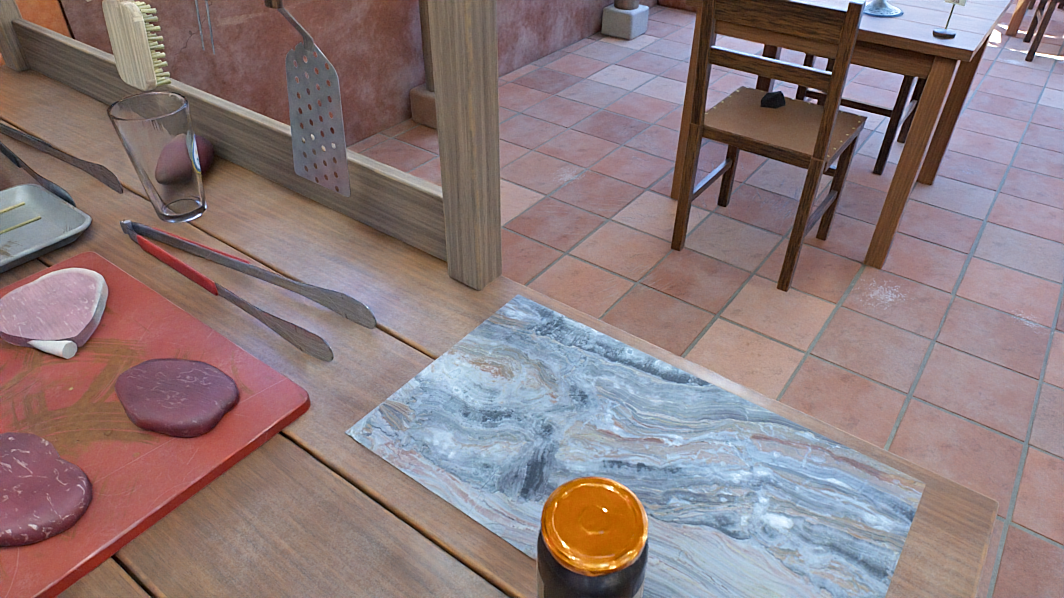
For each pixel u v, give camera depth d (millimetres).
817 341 2102
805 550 555
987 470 1729
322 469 611
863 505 589
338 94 692
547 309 789
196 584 526
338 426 650
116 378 675
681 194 2342
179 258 858
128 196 973
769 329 2140
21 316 720
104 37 2131
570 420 659
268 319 739
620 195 2770
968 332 2143
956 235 2577
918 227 2617
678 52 4096
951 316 2204
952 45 1942
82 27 2073
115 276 804
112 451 606
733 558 549
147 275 829
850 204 2743
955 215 2691
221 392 639
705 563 545
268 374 683
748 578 536
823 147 1986
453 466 615
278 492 592
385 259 863
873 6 2175
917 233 2583
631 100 3524
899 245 2518
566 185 2826
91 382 670
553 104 3468
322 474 607
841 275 2368
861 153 3097
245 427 629
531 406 672
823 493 598
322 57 685
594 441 639
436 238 847
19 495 553
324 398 678
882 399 1915
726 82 3738
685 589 528
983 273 2390
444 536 561
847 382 1964
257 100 2628
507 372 708
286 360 719
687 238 2532
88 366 687
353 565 540
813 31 1831
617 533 430
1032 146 3185
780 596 525
